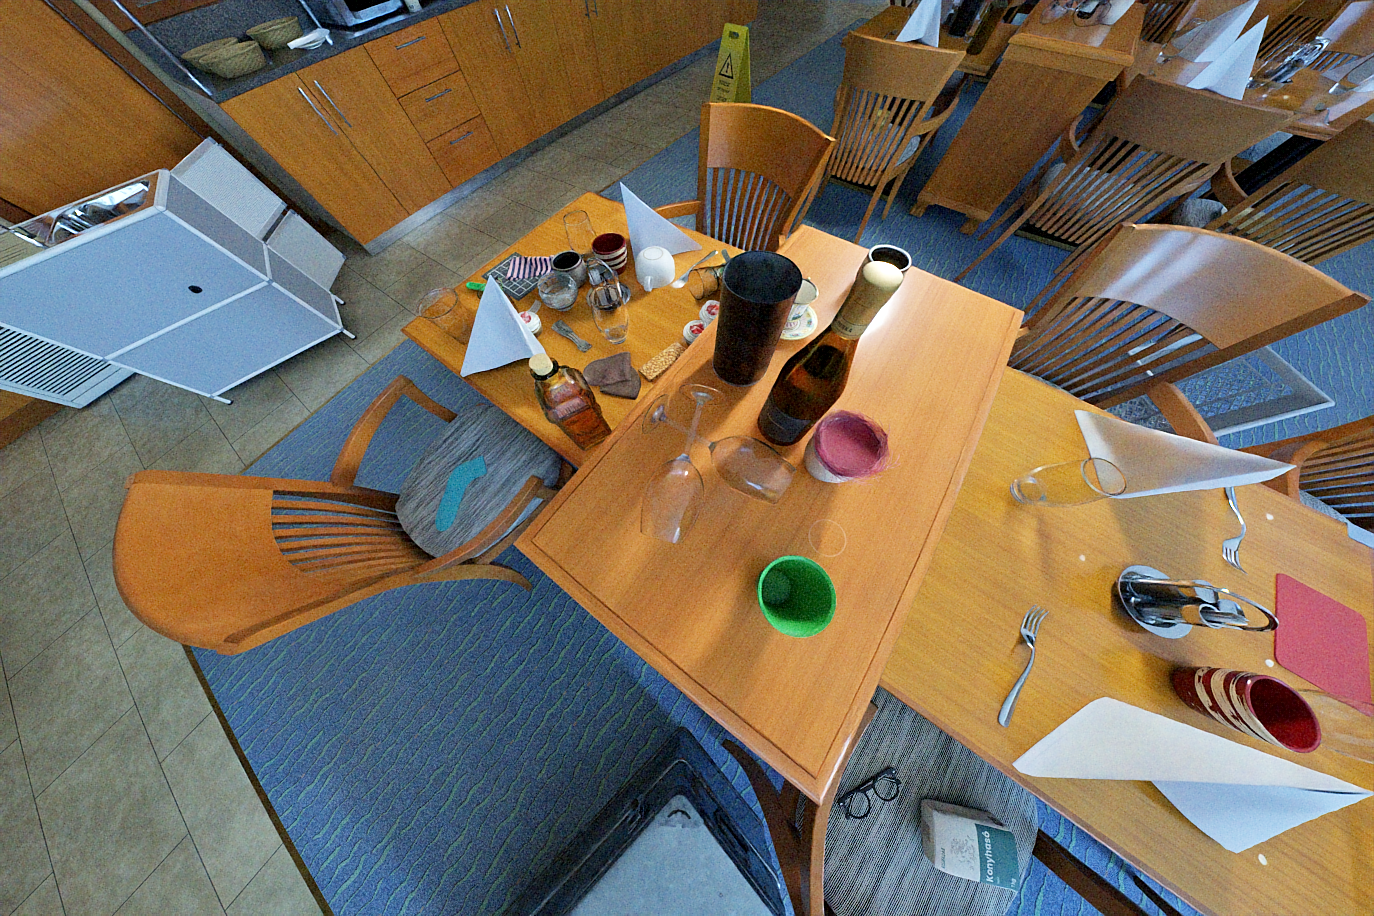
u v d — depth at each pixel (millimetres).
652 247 778
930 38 1417
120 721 1064
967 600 496
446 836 919
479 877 878
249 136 1448
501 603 1195
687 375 562
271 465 1484
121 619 1213
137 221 1056
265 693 1091
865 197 2135
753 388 546
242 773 995
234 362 1537
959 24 1456
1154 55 1360
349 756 1009
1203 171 1021
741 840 740
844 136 1476
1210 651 446
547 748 1005
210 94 1279
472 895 862
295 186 1787
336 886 875
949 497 459
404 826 931
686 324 758
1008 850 501
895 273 234
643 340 744
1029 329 840
